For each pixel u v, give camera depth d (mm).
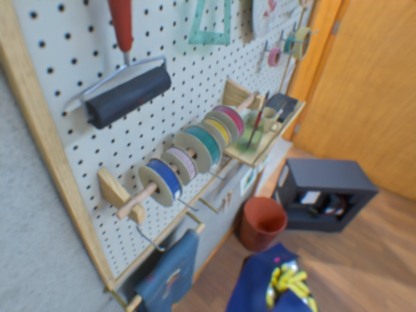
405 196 1751
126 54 237
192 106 459
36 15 197
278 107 794
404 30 1371
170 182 321
